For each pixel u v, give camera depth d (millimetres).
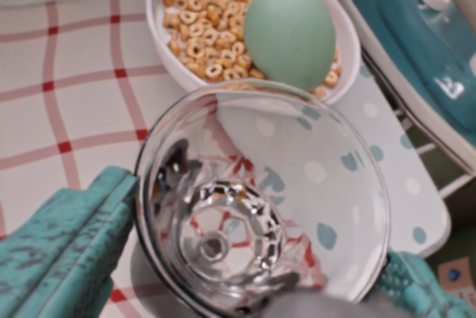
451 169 965
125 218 90
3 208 240
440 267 1034
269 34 229
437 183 992
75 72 292
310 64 228
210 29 274
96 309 89
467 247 962
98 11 320
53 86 283
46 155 262
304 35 224
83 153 270
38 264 62
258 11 234
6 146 256
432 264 1072
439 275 1030
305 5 227
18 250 63
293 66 229
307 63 227
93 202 87
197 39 268
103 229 80
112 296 240
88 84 292
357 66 291
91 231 78
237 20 287
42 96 277
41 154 261
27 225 72
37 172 256
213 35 274
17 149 257
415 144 988
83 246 72
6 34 288
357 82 371
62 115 276
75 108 281
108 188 96
